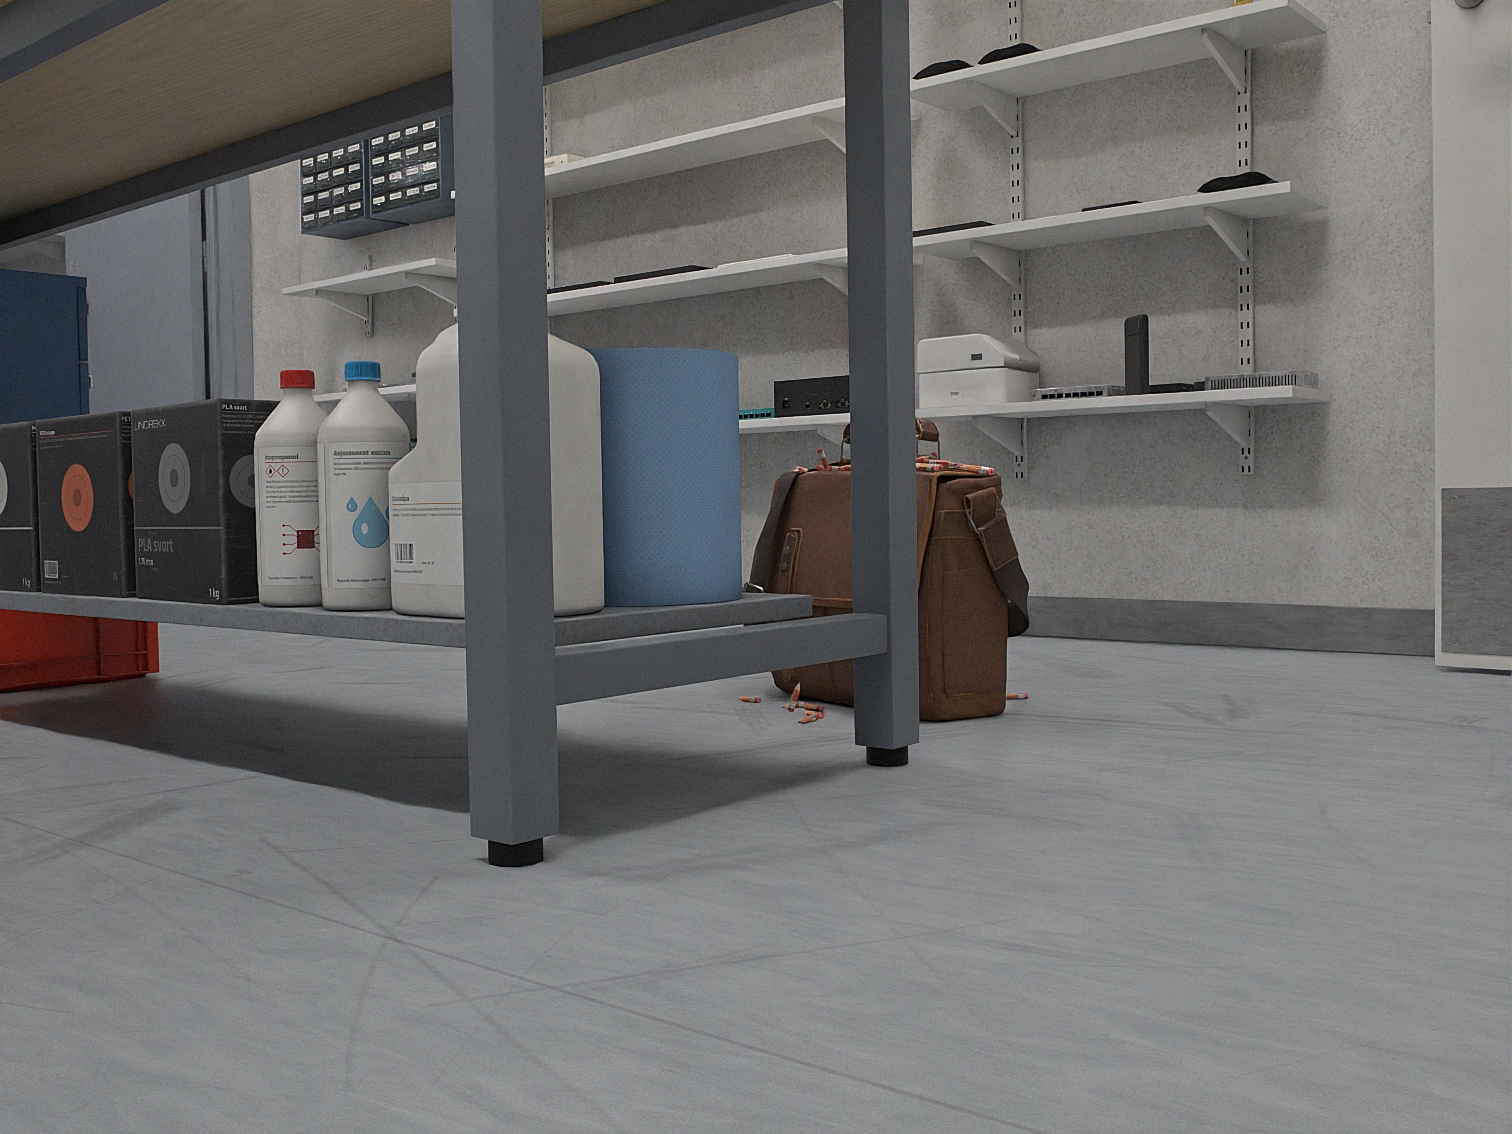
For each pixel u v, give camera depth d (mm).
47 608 1701
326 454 1340
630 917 969
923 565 1780
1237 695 1973
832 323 3160
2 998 819
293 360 4448
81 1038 756
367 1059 724
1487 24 2097
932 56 2967
